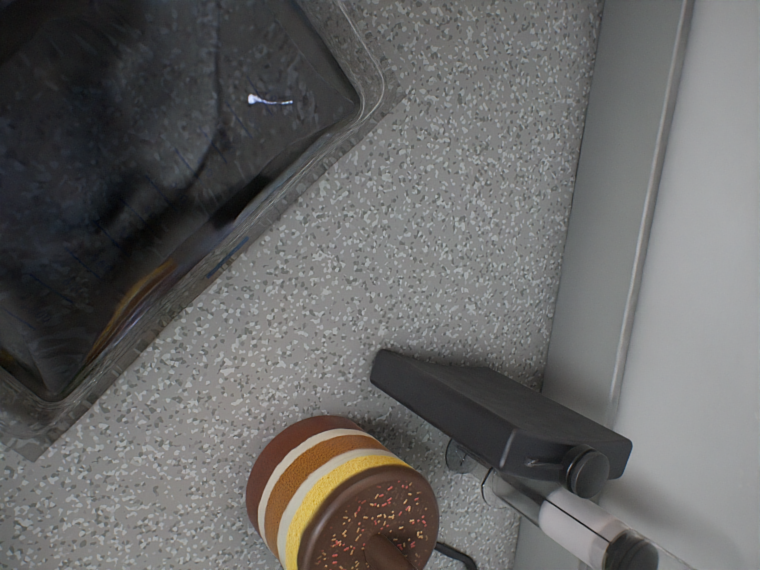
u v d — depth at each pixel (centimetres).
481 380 43.1
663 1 40.8
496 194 44.0
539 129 44.4
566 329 48.4
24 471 33.3
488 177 43.3
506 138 43.2
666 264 42.7
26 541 34.2
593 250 46.1
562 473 33.8
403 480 35.8
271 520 36.7
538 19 42.1
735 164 38.7
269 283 37.4
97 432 34.6
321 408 41.3
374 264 40.6
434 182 41.3
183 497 38.0
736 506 39.7
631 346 45.2
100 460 35.1
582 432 36.9
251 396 38.6
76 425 34.0
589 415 47.1
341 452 37.0
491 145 42.7
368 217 39.5
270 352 38.5
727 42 38.8
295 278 38.1
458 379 41.4
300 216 37.3
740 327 39.0
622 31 43.3
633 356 45.1
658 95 41.4
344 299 40.1
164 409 36.1
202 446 37.8
